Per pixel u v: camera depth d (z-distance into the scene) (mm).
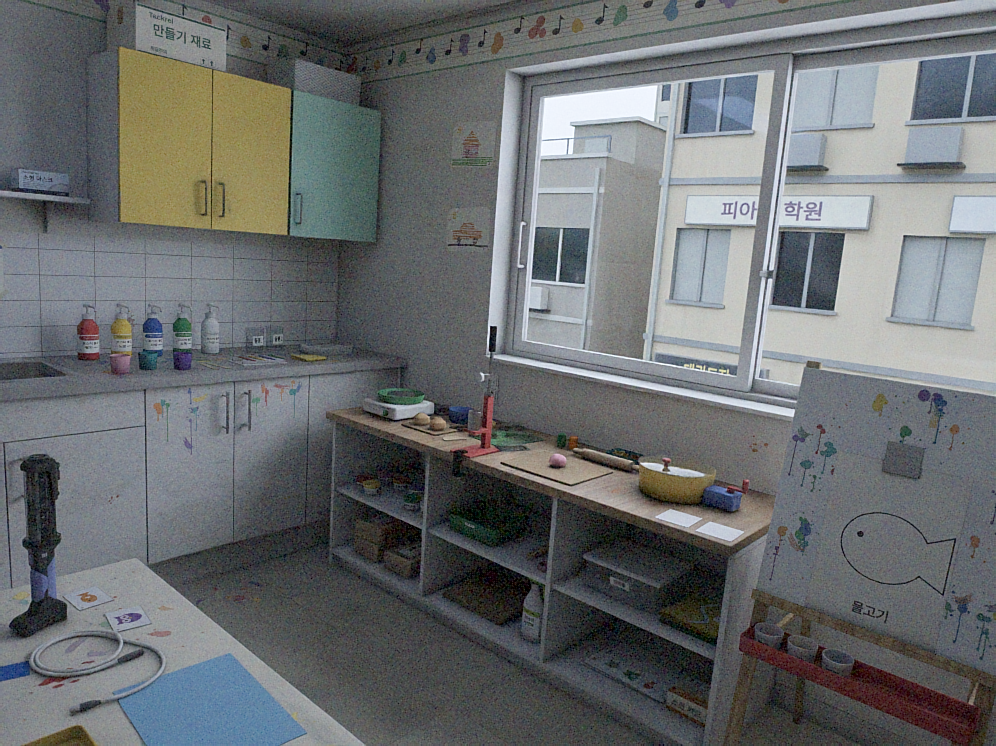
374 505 2912
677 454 2509
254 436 2919
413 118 3284
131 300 2994
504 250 3069
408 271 3388
